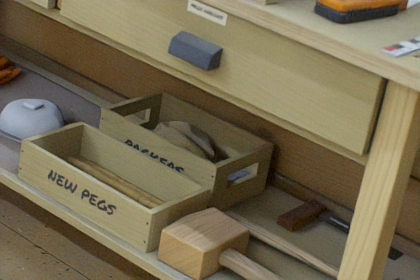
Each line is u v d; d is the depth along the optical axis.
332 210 1.937
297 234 1.849
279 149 1.980
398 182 1.370
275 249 1.790
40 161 1.818
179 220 1.707
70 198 1.792
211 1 1.442
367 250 1.411
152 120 2.074
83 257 2.257
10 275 2.152
